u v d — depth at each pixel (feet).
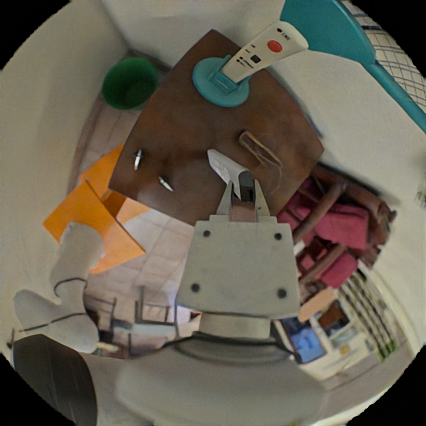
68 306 0.658
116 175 0.937
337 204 1.470
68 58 0.457
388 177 0.660
